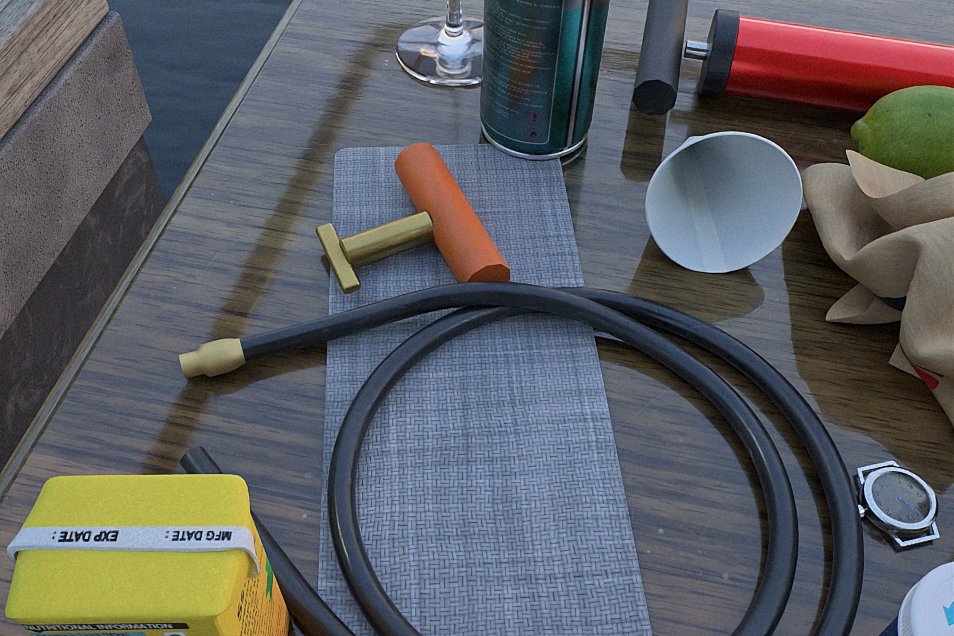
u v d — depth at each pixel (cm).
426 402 39.5
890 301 40.3
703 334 41.2
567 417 39.2
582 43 44.6
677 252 45.1
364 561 33.8
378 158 49.4
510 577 34.6
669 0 53.5
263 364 40.8
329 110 52.2
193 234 45.8
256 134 50.7
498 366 40.8
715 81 51.1
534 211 47.1
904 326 38.3
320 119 51.6
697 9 59.5
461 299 40.9
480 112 50.3
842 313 42.4
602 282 44.3
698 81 54.6
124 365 40.6
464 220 43.2
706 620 33.9
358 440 37.2
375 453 37.9
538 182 48.5
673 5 53.3
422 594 34.1
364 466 37.5
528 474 37.4
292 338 40.3
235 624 25.2
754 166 45.6
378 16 58.2
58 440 38.1
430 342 40.4
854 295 44.0
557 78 45.6
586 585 34.5
